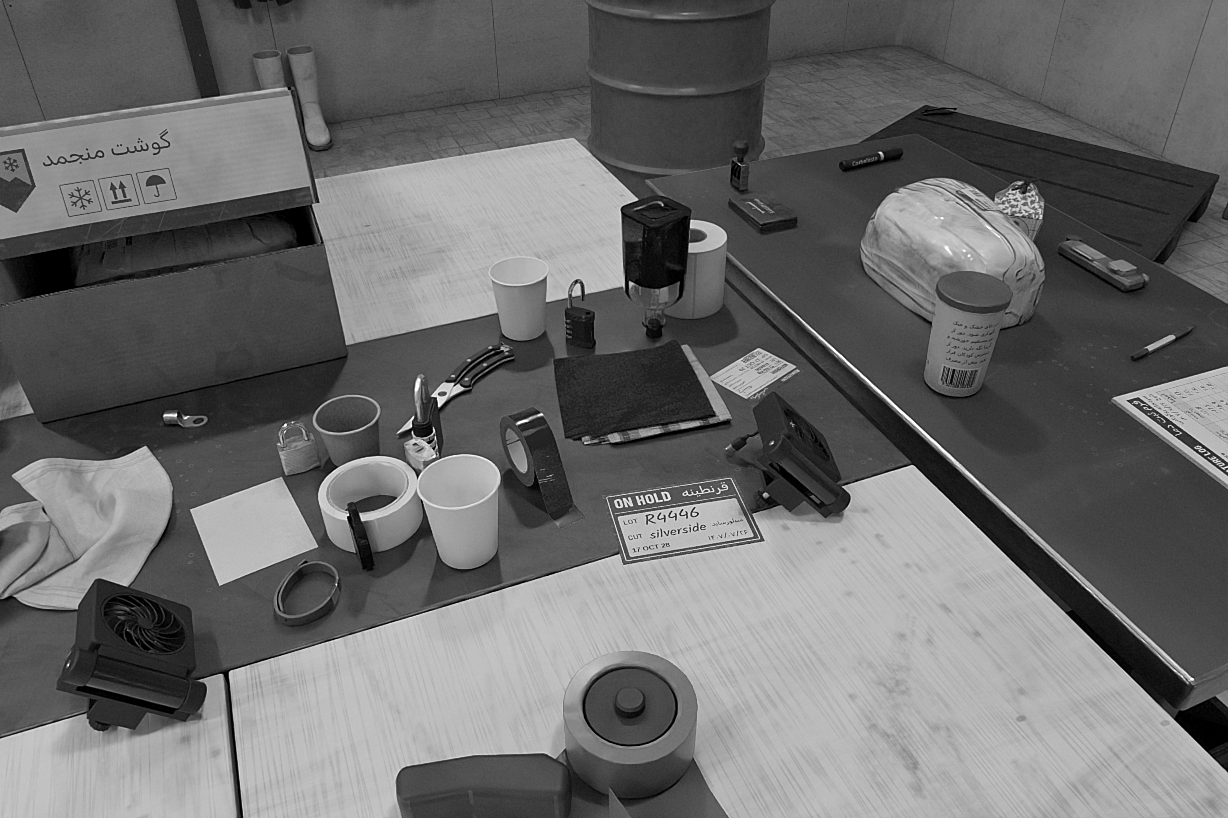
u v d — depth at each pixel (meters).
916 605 0.887
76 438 1.107
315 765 0.757
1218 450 1.058
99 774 0.751
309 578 0.923
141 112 1.133
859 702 0.801
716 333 1.279
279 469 1.058
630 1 2.880
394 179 1.717
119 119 1.127
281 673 0.831
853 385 1.211
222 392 1.180
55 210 1.128
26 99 3.868
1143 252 2.958
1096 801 0.723
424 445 0.990
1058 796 0.727
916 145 1.826
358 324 1.308
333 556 0.947
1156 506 0.992
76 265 1.294
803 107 4.508
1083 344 1.248
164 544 0.963
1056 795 0.728
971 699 0.801
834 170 1.728
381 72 4.367
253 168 1.195
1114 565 0.924
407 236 1.528
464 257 1.466
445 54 4.433
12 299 1.133
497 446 1.087
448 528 0.890
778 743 0.770
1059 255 1.453
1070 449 1.071
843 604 0.889
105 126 1.123
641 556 0.942
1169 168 3.505
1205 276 3.137
